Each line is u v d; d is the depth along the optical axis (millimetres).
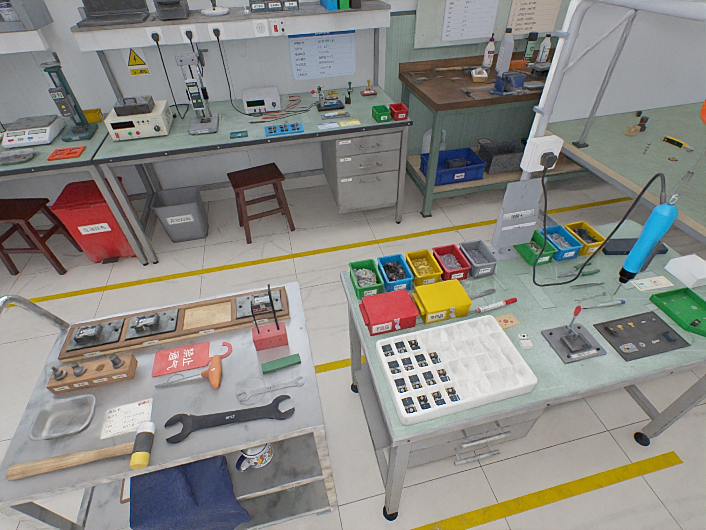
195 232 2632
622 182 1799
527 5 2597
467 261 1225
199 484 1040
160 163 2766
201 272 2418
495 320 1058
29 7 1893
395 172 2453
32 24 1896
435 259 1278
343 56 2570
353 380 1692
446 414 897
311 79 2625
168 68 2384
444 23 2550
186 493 1012
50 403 865
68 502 1450
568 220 2725
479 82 2490
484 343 1037
